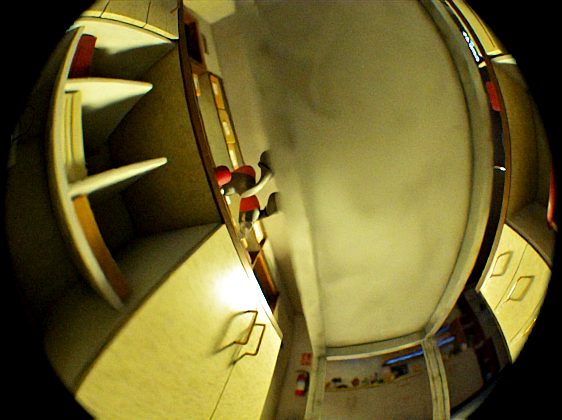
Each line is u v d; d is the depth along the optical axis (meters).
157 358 0.175
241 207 1.015
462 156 0.177
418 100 0.171
